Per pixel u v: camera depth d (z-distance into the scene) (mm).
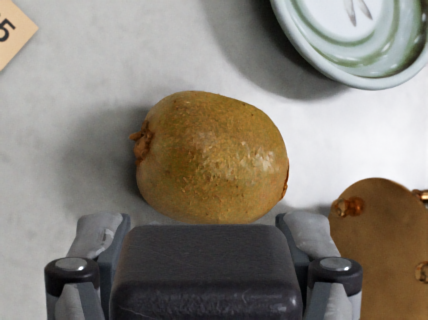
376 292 337
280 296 103
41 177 309
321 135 373
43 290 306
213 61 349
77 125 318
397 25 386
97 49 324
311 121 371
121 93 328
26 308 302
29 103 309
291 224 217
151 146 304
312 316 166
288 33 341
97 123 322
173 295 102
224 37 353
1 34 304
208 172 297
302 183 365
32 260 305
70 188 314
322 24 367
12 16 306
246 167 300
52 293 187
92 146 320
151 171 302
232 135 300
